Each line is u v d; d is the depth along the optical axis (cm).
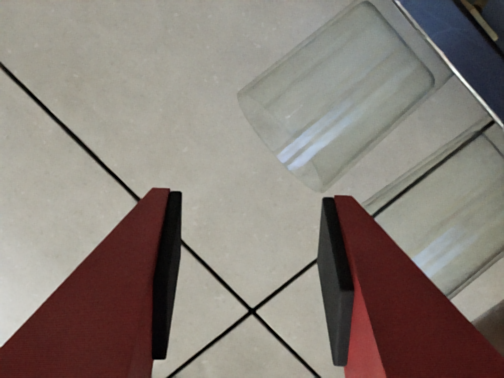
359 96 61.3
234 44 60.3
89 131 62.7
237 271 66.1
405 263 13.0
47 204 64.6
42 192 64.3
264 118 62.0
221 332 67.9
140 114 62.1
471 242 64.8
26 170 63.8
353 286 12.8
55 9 59.8
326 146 62.6
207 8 59.5
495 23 59.4
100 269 12.3
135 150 63.1
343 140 62.4
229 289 66.9
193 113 62.0
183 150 63.0
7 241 65.7
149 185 63.9
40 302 67.3
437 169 63.0
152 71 61.1
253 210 64.4
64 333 10.6
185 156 63.1
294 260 65.6
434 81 60.8
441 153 62.6
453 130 62.0
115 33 60.3
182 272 66.2
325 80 61.0
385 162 62.9
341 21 59.6
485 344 10.8
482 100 41.7
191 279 66.4
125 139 62.8
